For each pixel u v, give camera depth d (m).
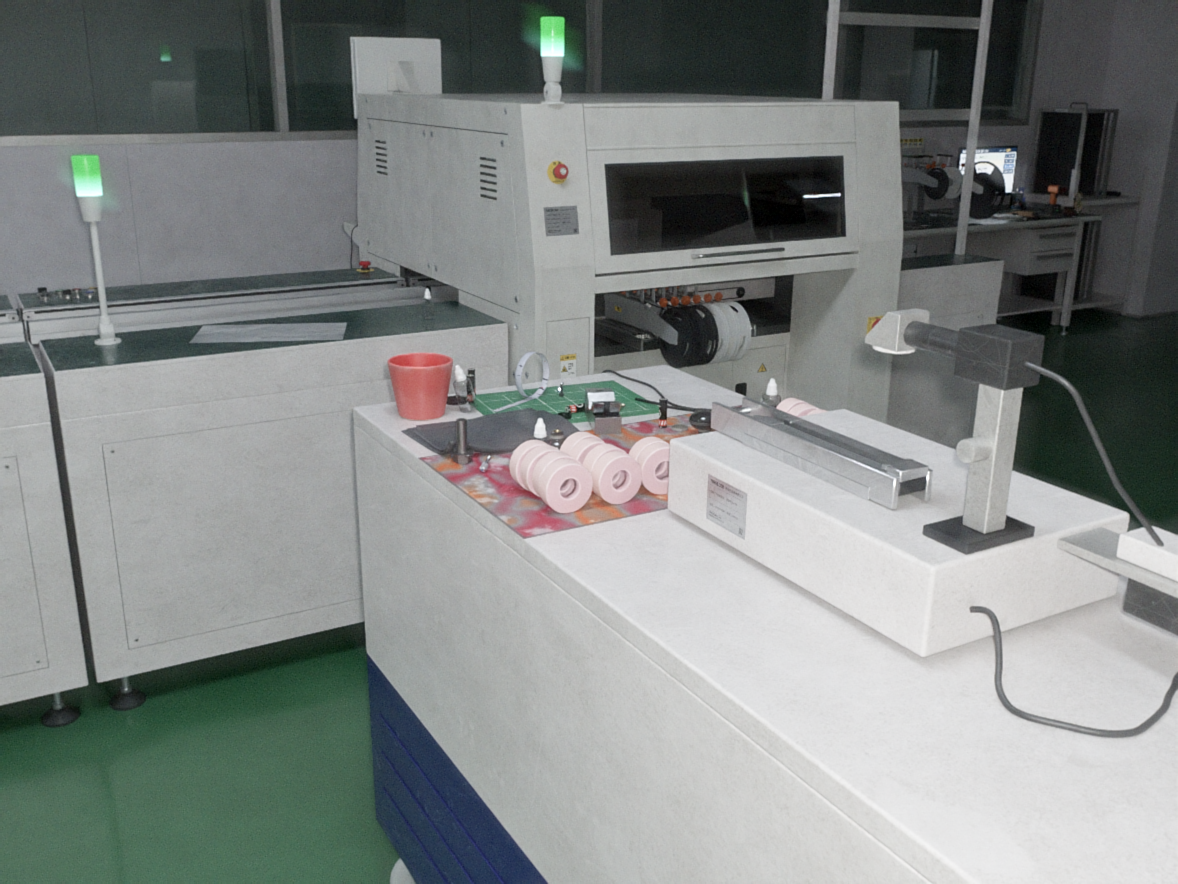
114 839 2.404
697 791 1.149
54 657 2.733
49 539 2.652
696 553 1.387
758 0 8.300
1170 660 1.144
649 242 4.635
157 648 2.855
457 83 7.339
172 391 2.699
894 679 1.103
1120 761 0.974
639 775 1.252
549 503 1.488
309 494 2.945
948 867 0.848
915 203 7.119
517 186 2.952
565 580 1.342
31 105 6.179
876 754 0.981
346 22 6.868
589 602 1.296
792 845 1.018
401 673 1.953
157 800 2.534
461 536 1.613
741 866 1.097
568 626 1.353
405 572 1.854
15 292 4.725
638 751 1.246
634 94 4.220
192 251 5.032
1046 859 0.851
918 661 1.137
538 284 2.952
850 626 1.208
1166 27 7.242
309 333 2.945
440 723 1.813
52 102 6.225
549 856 1.506
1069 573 1.207
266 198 5.129
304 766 2.662
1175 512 4.269
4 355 2.692
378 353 2.933
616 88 7.920
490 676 1.595
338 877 2.298
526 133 2.885
